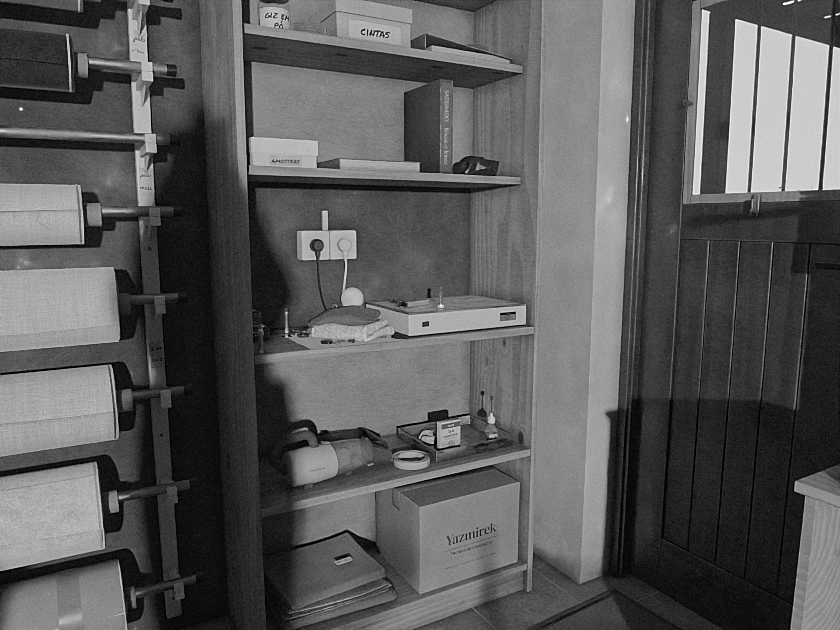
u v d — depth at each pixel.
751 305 1.652
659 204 1.874
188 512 1.781
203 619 1.842
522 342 1.931
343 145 1.860
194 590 1.818
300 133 1.791
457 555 1.871
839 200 1.437
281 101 1.752
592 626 1.810
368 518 2.066
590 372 1.945
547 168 2.039
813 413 1.530
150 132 1.583
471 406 2.202
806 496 0.945
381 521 2.014
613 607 1.901
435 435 1.978
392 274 2.009
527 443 1.945
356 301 1.821
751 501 1.693
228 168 1.466
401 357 2.051
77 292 1.378
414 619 1.817
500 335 1.817
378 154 1.919
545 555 2.190
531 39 1.791
